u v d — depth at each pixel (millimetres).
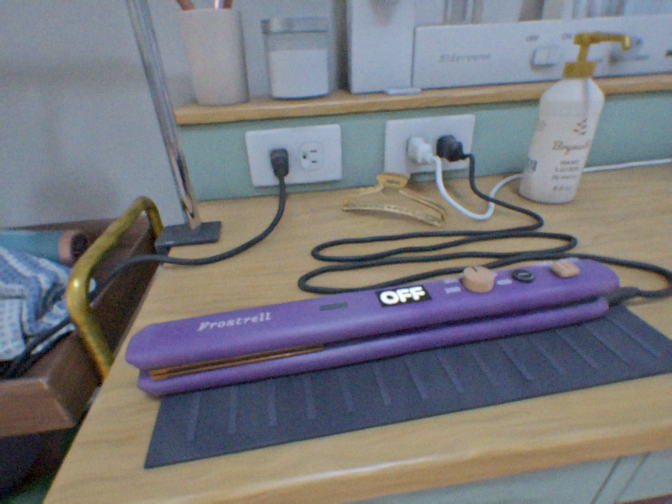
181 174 340
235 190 463
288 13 499
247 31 503
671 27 475
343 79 548
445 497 207
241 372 198
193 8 402
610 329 229
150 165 574
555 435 174
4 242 429
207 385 198
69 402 287
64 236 446
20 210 582
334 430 178
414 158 443
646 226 350
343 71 543
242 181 459
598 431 175
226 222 405
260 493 160
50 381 269
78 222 517
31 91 505
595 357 210
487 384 197
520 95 445
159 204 606
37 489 451
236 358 195
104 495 160
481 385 197
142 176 580
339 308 204
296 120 431
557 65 480
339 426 180
